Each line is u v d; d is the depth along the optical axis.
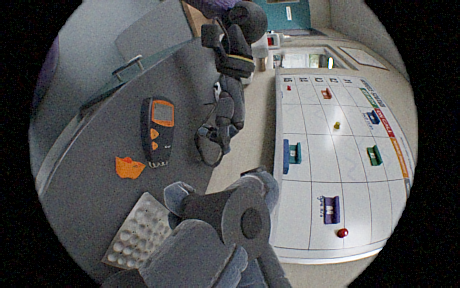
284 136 0.517
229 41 0.161
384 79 0.574
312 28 2.105
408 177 0.194
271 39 0.657
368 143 0.367
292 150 0.457
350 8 1.021
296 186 0.376
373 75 0.638
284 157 0.396
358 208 0.257
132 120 0.211
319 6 1.782
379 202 0.229
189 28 0.634
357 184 0.303
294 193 0.364
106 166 0.166
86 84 0.641
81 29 0.464
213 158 0.517
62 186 0.097
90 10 0.448
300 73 0.814
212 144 0.505
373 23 0.683
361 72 0.696
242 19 0.144
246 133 0.607
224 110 0.199
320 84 0.684
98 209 0.144
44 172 0.332
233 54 0.177
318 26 2.156
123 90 0.189
